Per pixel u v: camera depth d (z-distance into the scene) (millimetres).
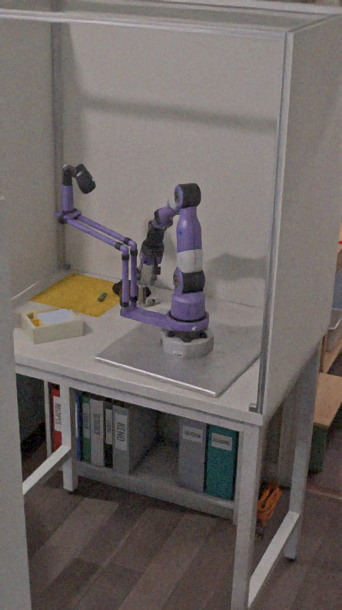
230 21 2507
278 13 2441
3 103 2581
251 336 2604
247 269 2784
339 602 2907
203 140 2683
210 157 2694
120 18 1997
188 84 2634
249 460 2320
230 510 3283
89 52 2731
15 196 2739
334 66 2198
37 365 2493
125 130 2781
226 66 2563
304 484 2953
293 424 3369
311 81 2034
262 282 2779
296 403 3329
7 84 2579
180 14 2561
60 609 2854
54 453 3282
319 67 2074
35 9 2628
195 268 2406
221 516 3311
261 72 2526
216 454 3220
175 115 2690
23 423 3526
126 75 2708
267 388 2203
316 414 3531
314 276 2424
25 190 2784
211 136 2667
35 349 2531
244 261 2778
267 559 2776
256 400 2303
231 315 2763
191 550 3137
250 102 2574
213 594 2938
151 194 2828
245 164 2655
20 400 3470
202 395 2321
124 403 3354
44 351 2521
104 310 2773
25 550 1149
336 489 3479
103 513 3316
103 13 2661
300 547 3161
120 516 3303
